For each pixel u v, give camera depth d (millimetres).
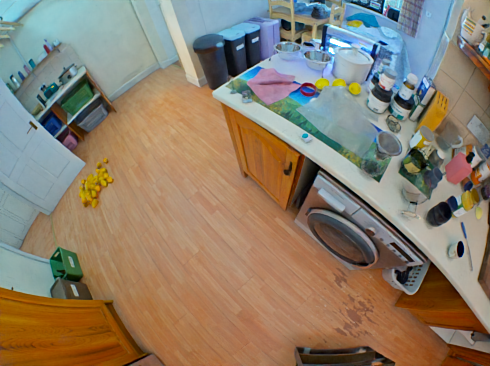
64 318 615
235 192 1616
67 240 1593
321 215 856
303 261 1273
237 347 1022
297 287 1189
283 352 962
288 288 1196
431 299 610
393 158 589
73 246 1549
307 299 1135
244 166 1430
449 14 671
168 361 975
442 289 568
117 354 746
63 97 2000
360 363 604
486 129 303
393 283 968
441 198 473
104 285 1325
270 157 926
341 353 851
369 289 1072
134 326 1134
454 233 396
